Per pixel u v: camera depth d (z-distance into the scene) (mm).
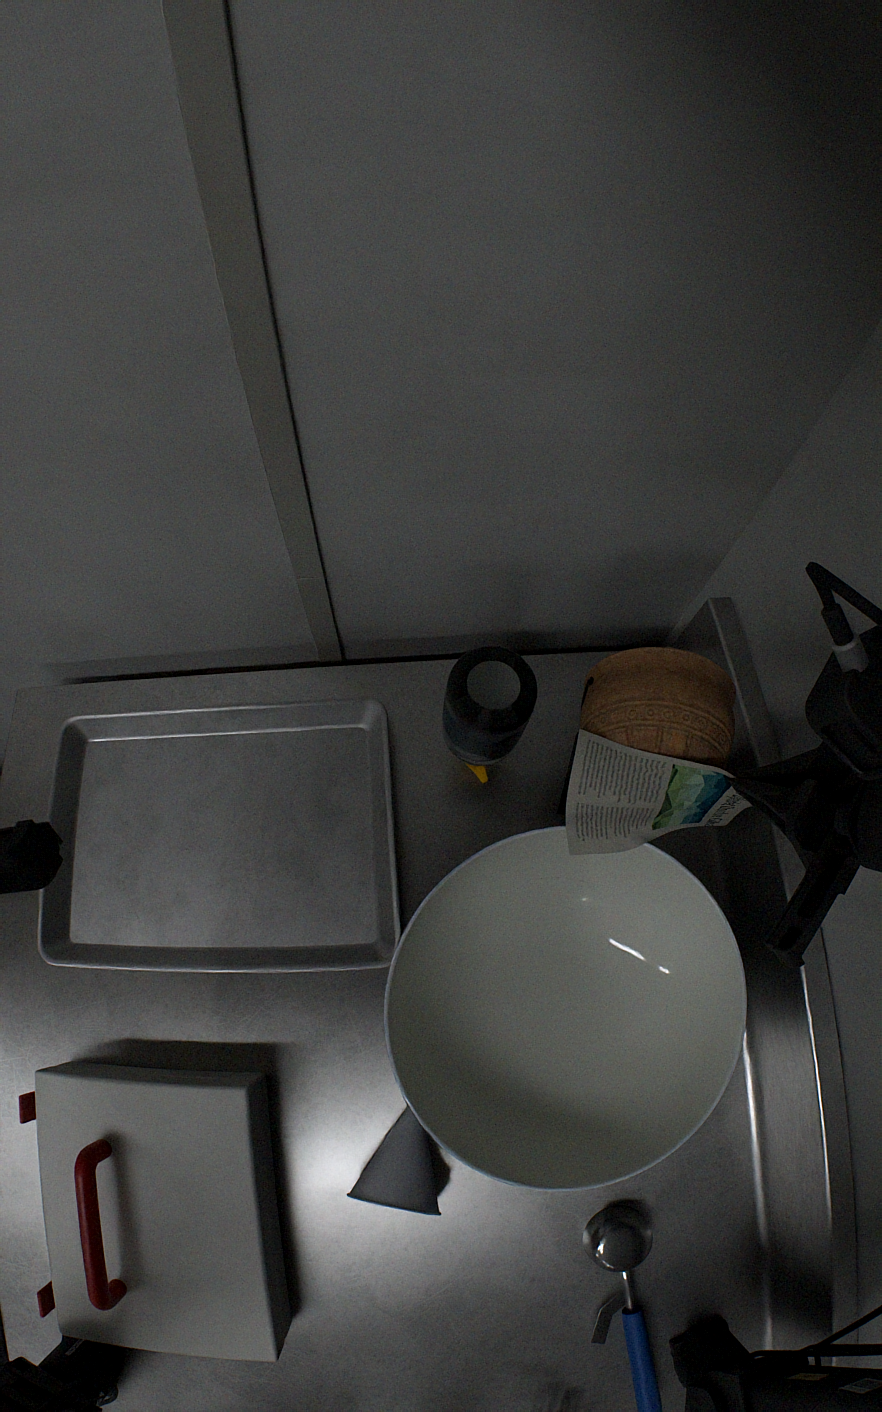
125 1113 343
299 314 279
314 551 467
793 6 131
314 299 271
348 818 512
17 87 139
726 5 136
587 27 152
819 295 269
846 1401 143
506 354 316
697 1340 302
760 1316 321
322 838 504
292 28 147
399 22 150
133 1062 409
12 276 219
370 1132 401
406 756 541
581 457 399
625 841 409
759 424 370
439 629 609
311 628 576
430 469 401
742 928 465
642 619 624
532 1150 350
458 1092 384
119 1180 319
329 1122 403
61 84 145
